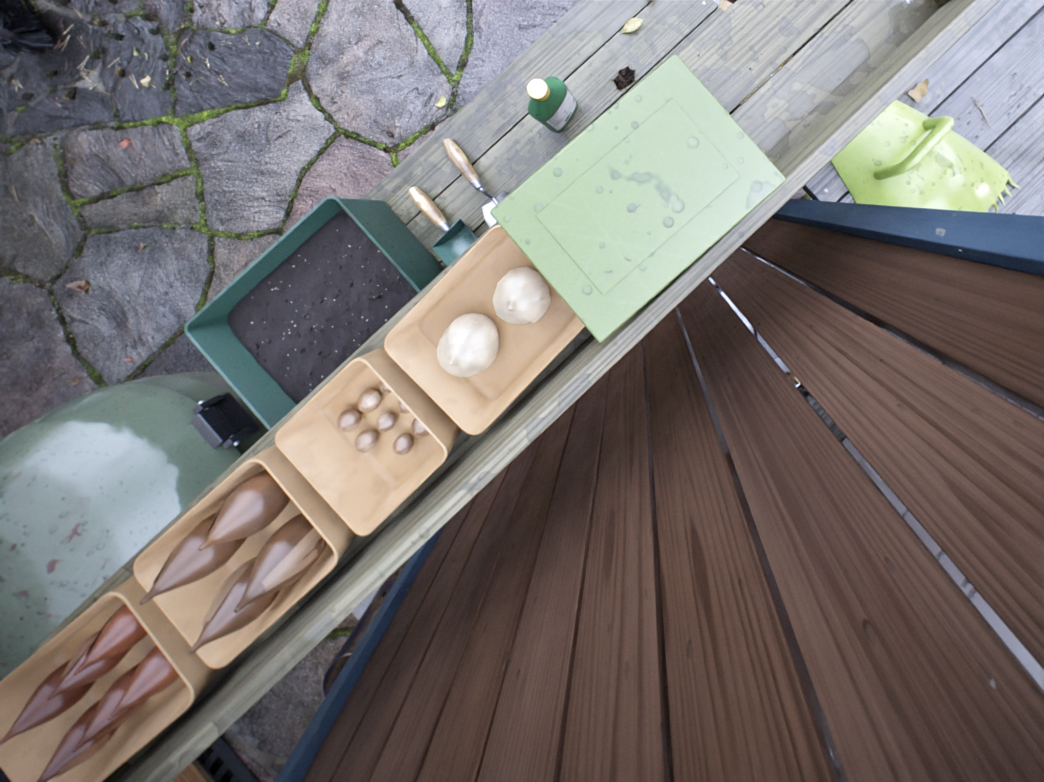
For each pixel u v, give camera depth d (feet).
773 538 0.720
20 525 1.857
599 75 2.355
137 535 1.992
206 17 5.192
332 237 2.082
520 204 0.731
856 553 0.604
